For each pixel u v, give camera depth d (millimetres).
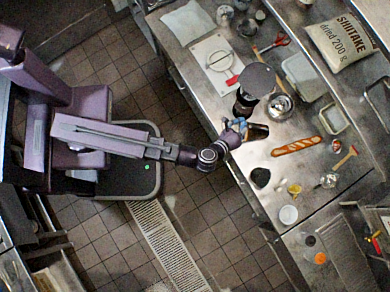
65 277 1925
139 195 1968
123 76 2357
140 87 2338
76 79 2371
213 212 2185
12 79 1005
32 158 1310
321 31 929
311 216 1378
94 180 1983
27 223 1675
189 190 2213
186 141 2265
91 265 2156
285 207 1331
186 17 1507
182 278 2123
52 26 2044
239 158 1430
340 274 1308
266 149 1430
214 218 2178
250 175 1373
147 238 2172
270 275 2102
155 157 1148
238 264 2124
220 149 1179
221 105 1469
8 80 1038
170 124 2287
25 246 2023
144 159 1178
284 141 1433
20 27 787
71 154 1316
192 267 2132
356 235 1353
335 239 1338
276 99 1386
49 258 1947
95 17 2236
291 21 989
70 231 2198
